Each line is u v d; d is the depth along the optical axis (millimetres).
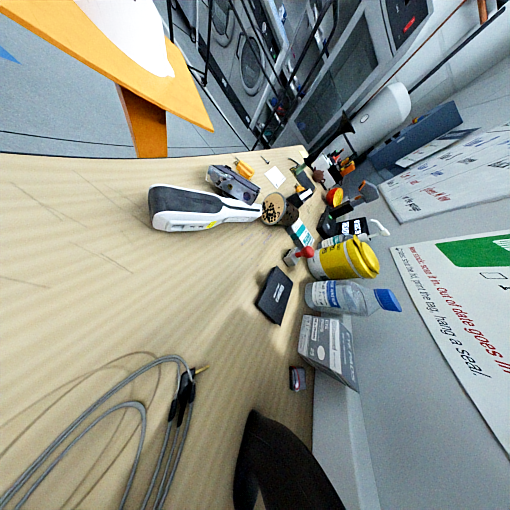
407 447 214
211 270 229
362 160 2125
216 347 194
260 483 154
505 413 201
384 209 629
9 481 120
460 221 393
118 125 1057
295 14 1958
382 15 1386
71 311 142
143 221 197
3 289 134
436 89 1751
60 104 927
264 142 2634
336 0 1049
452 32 1624
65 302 142
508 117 741
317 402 254
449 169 585
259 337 237
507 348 226
